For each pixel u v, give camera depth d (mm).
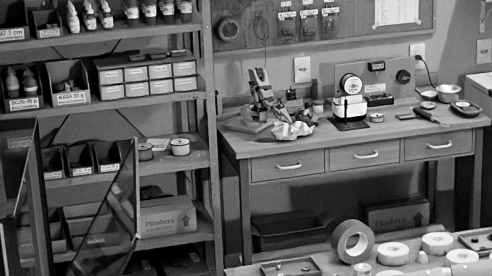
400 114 4736
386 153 4638
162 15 4446
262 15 4834
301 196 5198
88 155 4579
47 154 4565
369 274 3314
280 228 5144
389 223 5153
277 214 5174
